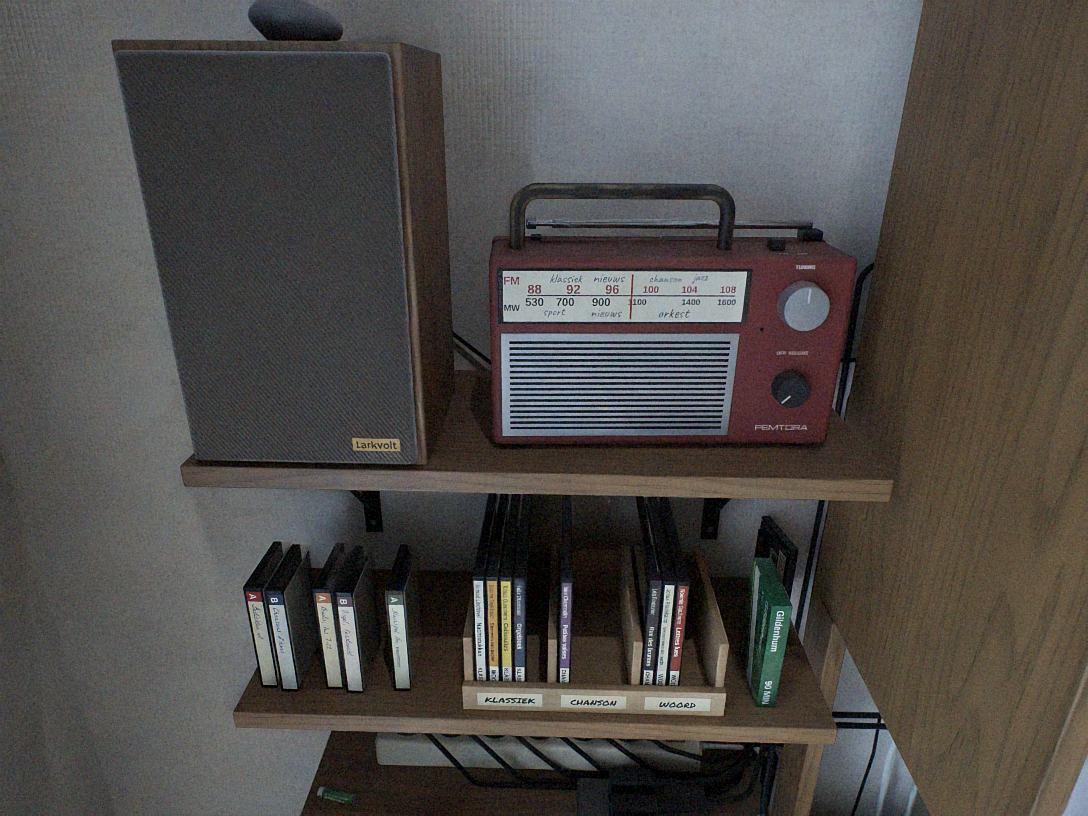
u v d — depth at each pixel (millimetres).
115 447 782
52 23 622
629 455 566
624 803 765
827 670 724
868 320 632
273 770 968
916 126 552
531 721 635
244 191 459
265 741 948
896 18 604
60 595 863
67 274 709
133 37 625
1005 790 428
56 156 665
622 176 659
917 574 538
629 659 655
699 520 799
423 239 514
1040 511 402
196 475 546
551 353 537
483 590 607
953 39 502
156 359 741
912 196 556
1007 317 435
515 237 527
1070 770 391
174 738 950
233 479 547
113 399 760
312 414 519
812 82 624
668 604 607
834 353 544
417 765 876
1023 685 414
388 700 655
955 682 484
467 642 626
